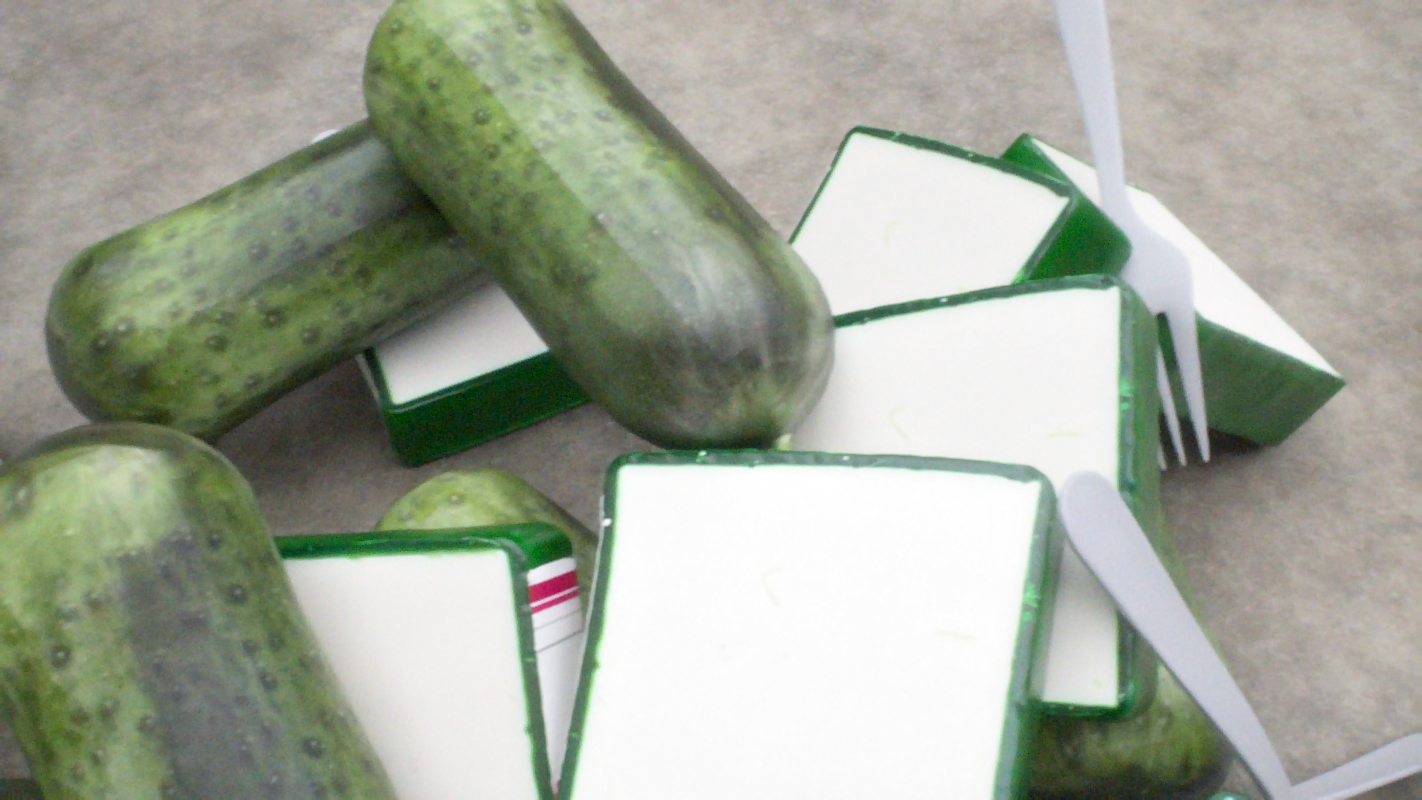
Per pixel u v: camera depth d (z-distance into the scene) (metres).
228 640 0.214
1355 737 0.315
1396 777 0.286
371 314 0.323
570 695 0.255
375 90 0.289
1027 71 0.465
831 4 0.487
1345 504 0.356
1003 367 0.260
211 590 0.215
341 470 0.359
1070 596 0.245
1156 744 0.263
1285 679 0.324
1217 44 0.475
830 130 0.445
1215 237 0.416
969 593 0.224
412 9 0.282
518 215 0.263
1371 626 0.333
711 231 0.251
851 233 0.337
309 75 0.459
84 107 0.448
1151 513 0.254
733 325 0.241
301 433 0.366
